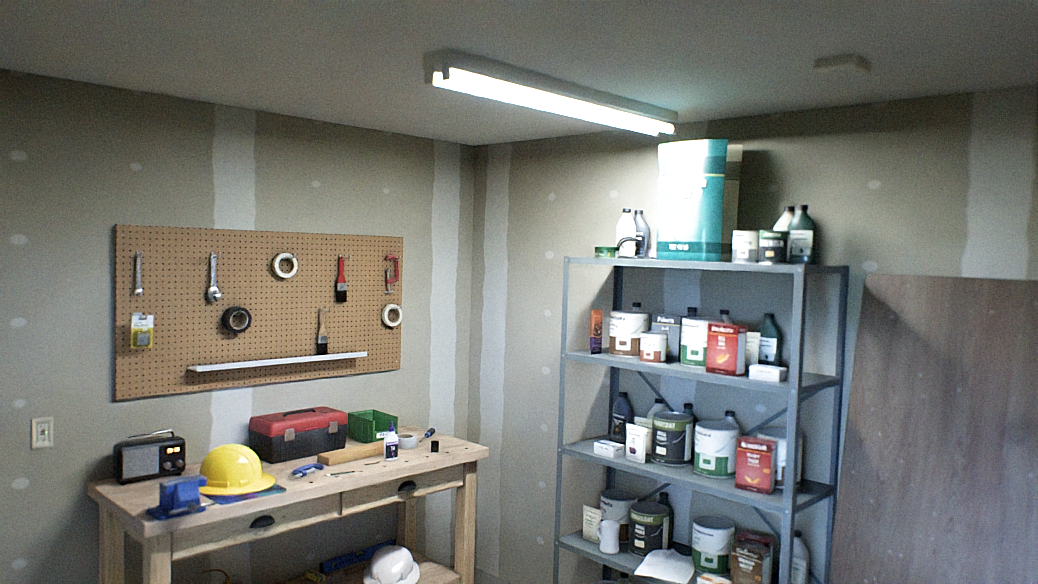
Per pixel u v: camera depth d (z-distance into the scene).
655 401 3.443
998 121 2.562
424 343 4.196
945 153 2.675
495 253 4.271
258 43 2.279
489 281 4.309
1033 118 2.493
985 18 1.838
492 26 2.031
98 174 2.978
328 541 3.831
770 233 2.777
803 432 3.051
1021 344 2.442
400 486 3.424
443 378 4.310
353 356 3.728
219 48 2.353
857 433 2.739
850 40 2.056
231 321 3.375
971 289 2.565
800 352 2.643
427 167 4.137
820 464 3.005
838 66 2.215
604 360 3.238
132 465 2.992
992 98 2.573
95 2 1.932
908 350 2.668
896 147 2.788
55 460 2.931
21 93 2.779
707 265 2.886
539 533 4.073
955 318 2.584
